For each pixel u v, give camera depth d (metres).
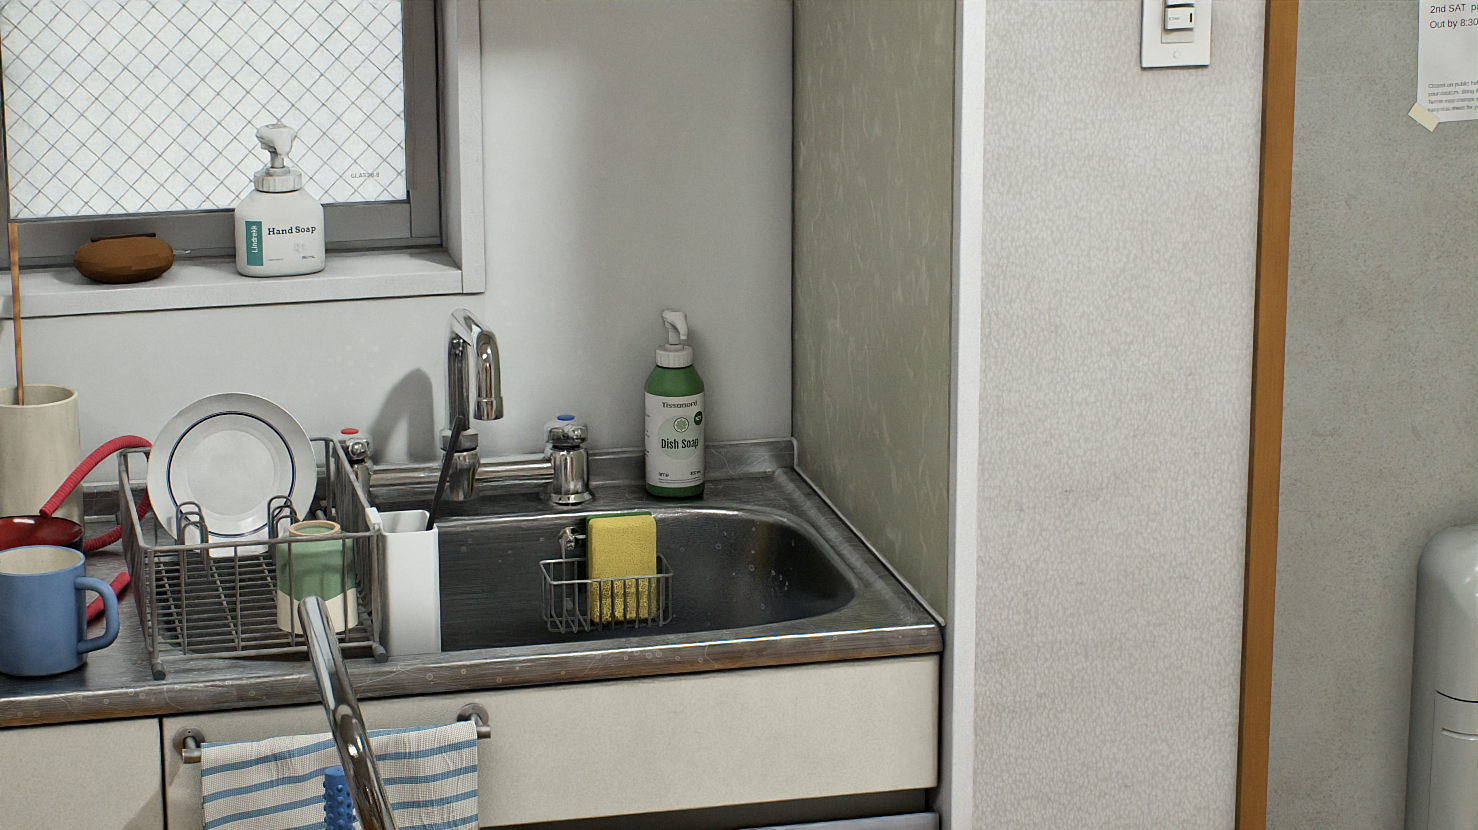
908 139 2.927
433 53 3.302
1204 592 3.536
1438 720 3.696
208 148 3.283
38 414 3.084
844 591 3.067
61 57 3.230
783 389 3.372
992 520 3.461
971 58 2.771
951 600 2.895
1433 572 3.684
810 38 3.224
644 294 3.315
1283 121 3.412
